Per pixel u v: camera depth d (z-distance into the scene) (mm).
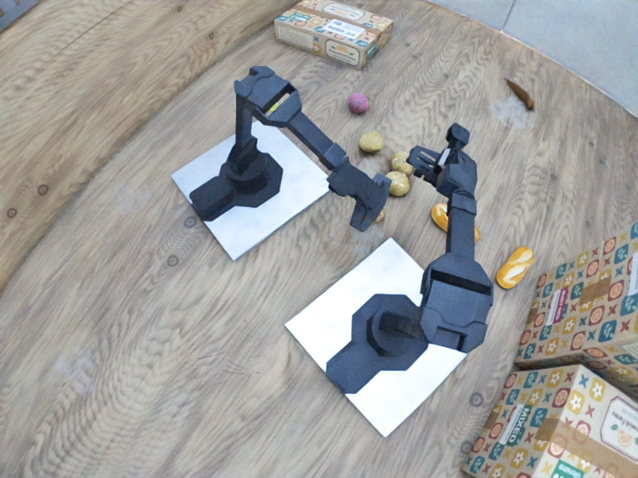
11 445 642
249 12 1265
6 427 664
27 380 738
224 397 763
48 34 625
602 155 1125
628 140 1183
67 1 613
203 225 963
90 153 985
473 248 465
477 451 666
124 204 994
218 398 761
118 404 738
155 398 752
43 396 724
